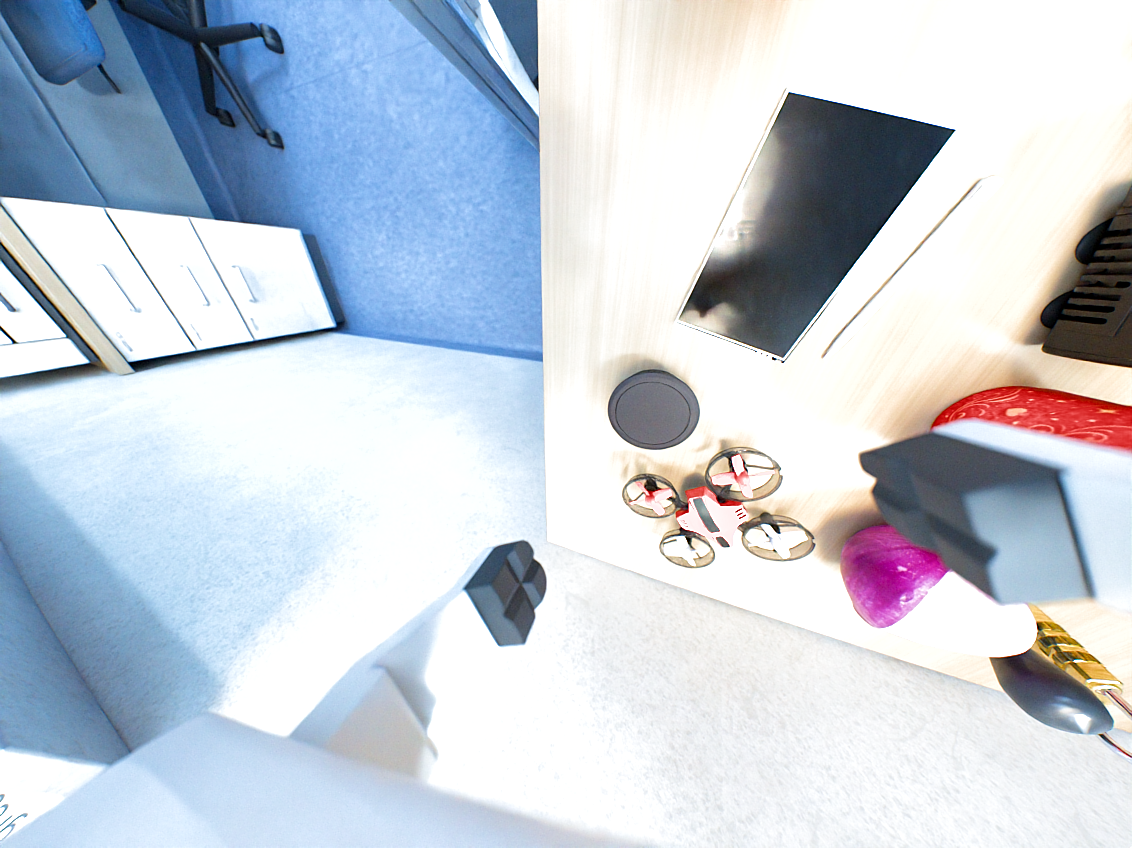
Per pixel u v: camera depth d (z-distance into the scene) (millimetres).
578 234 150
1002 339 110
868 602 140
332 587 258
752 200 117
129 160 968
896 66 88
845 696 196
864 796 155
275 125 973
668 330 158
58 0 534
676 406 155
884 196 102
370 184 954
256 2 791
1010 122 85
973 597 123
